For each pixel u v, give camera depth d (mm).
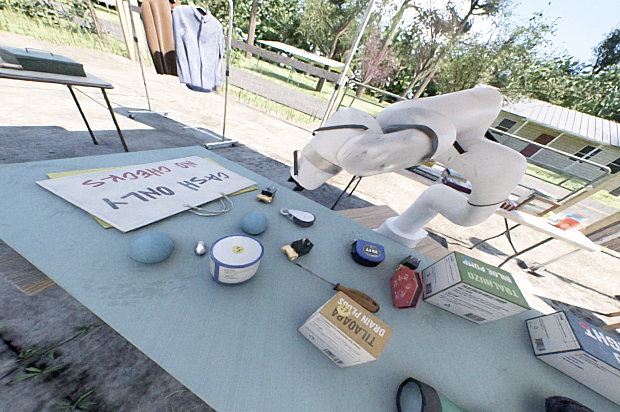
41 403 625
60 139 1723
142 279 329
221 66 2135
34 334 741
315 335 304
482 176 347
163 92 3731
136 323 281
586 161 2931
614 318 1882
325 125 291
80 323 801
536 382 377
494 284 407
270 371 279
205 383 252
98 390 677
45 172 455
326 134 287
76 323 798
